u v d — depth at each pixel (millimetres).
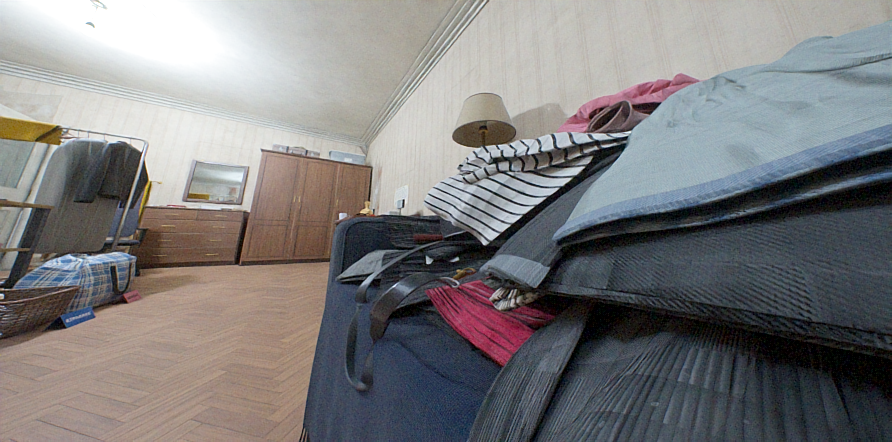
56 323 1000
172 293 1581
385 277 338
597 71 996
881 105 56
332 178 3675
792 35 591
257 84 2920
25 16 2031
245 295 1551
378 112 3554
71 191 1592
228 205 3446
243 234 3271
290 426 499
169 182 3166
